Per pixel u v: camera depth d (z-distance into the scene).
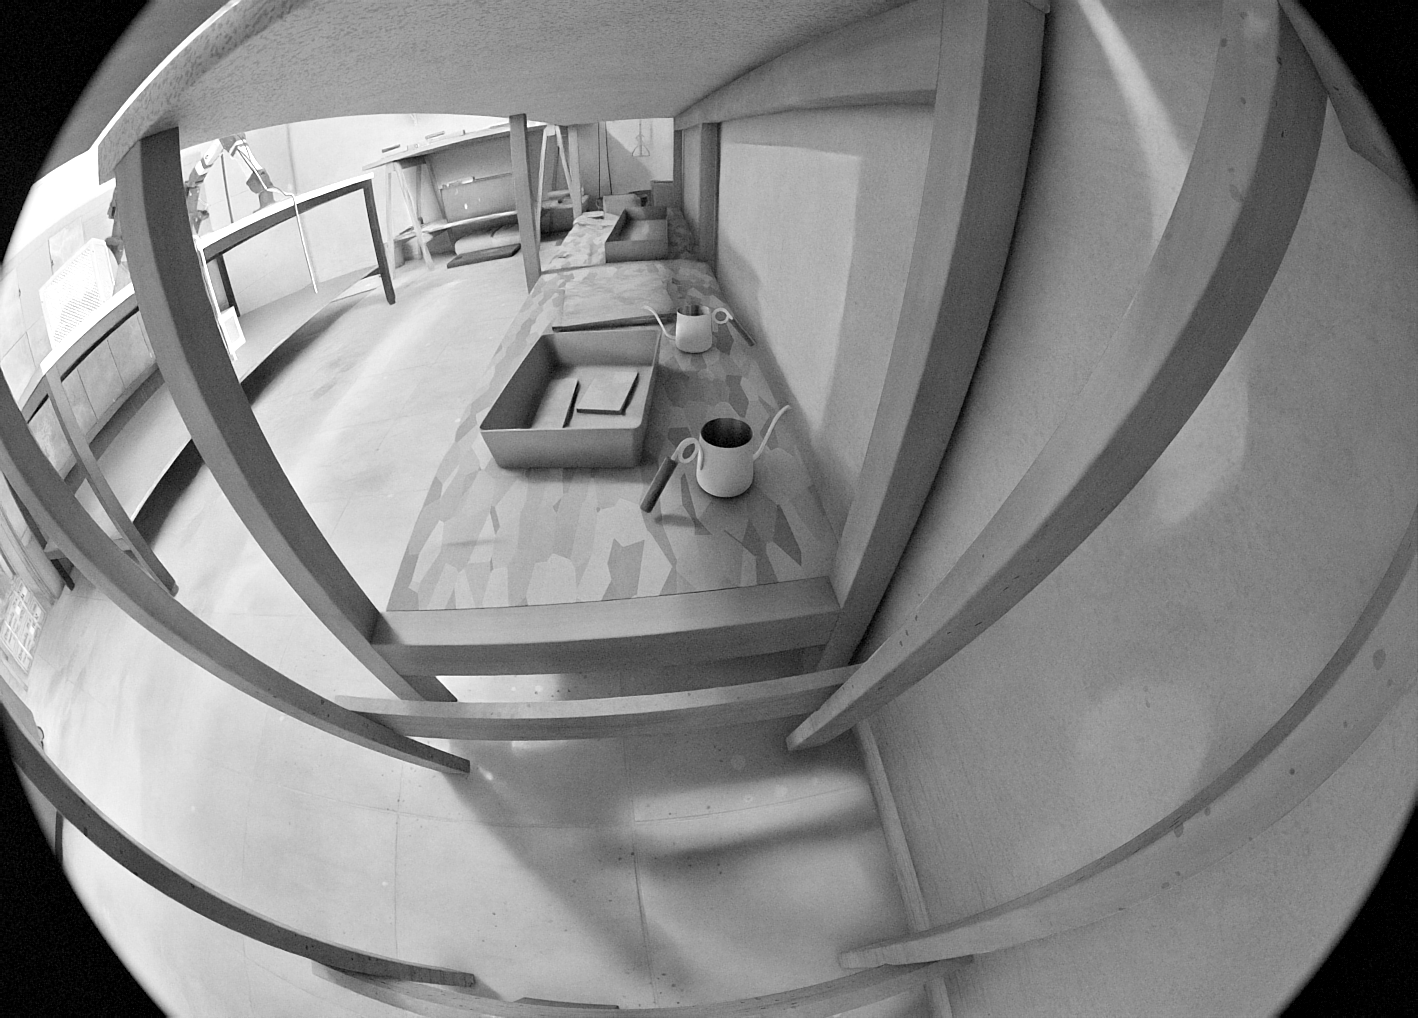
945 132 0.194
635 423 0.675
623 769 0.530
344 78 0.193
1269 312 0.080
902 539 0.393
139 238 0.084
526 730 0.361
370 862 0.368
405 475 0.928
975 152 0.180
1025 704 0.255
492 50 0.275
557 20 0.229
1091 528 0.158
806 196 0.560
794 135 0.557
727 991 0.323
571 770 0.522
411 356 1.397
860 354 0.482
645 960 0.348
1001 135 0.172
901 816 0.424
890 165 0.345
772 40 0.331
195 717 0.408
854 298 0.475
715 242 1.340
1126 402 0.100
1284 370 0.079
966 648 0.329
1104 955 0.117
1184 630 0.138
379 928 0.301
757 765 0.542
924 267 0.252
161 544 0.674
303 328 1.857
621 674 0.633
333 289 1.500
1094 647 0.199
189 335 0.154
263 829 0.334
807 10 0.224
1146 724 0.153
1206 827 0.054
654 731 0.391
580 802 0.492
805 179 0.551
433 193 2.406
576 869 0.426
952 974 0.263
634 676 0.631
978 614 0.211
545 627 0.427
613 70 0.497
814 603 0.461
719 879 0.431
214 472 0.216
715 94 0.808
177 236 0.116
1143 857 0.073
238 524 0.772
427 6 0.130
